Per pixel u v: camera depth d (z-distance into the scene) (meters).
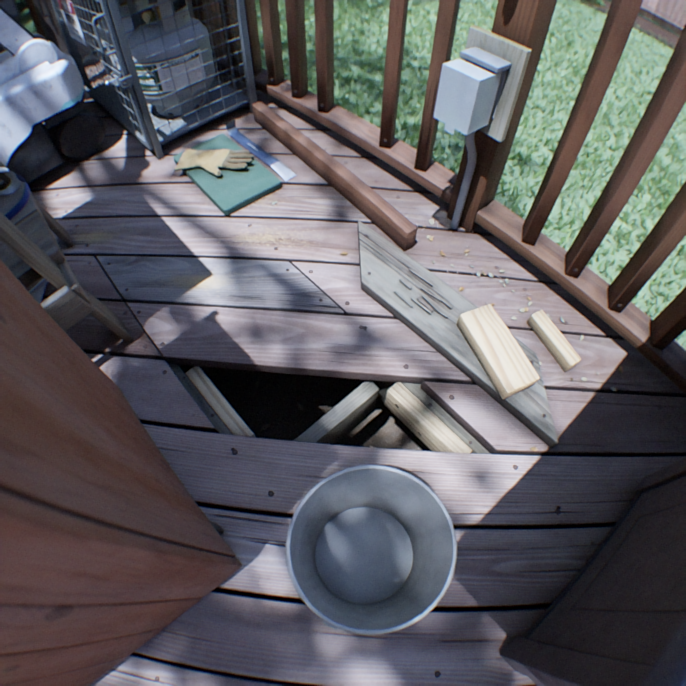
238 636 0.683
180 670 0.642
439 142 2.385
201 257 1.134
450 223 1.200
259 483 0.831
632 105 2.929
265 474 0.840
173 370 0.993
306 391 1.591
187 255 1.129
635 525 0.682
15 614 0.235
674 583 0.426
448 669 0.659
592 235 0.878
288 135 1.308
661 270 1.929
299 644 0.681
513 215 1.110
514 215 1.110
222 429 0.924
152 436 0.870
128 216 1.214
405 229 1.081
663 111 0.587
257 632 0.689
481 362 0.924
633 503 0.770
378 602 0.710
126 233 1.170
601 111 2.819
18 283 0.514
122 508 0.350
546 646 0.551
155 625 0.561
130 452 0.541
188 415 0.897
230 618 0.699
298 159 1.339
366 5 3.570
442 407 0.952
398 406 0.987
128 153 1.379
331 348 0.987
